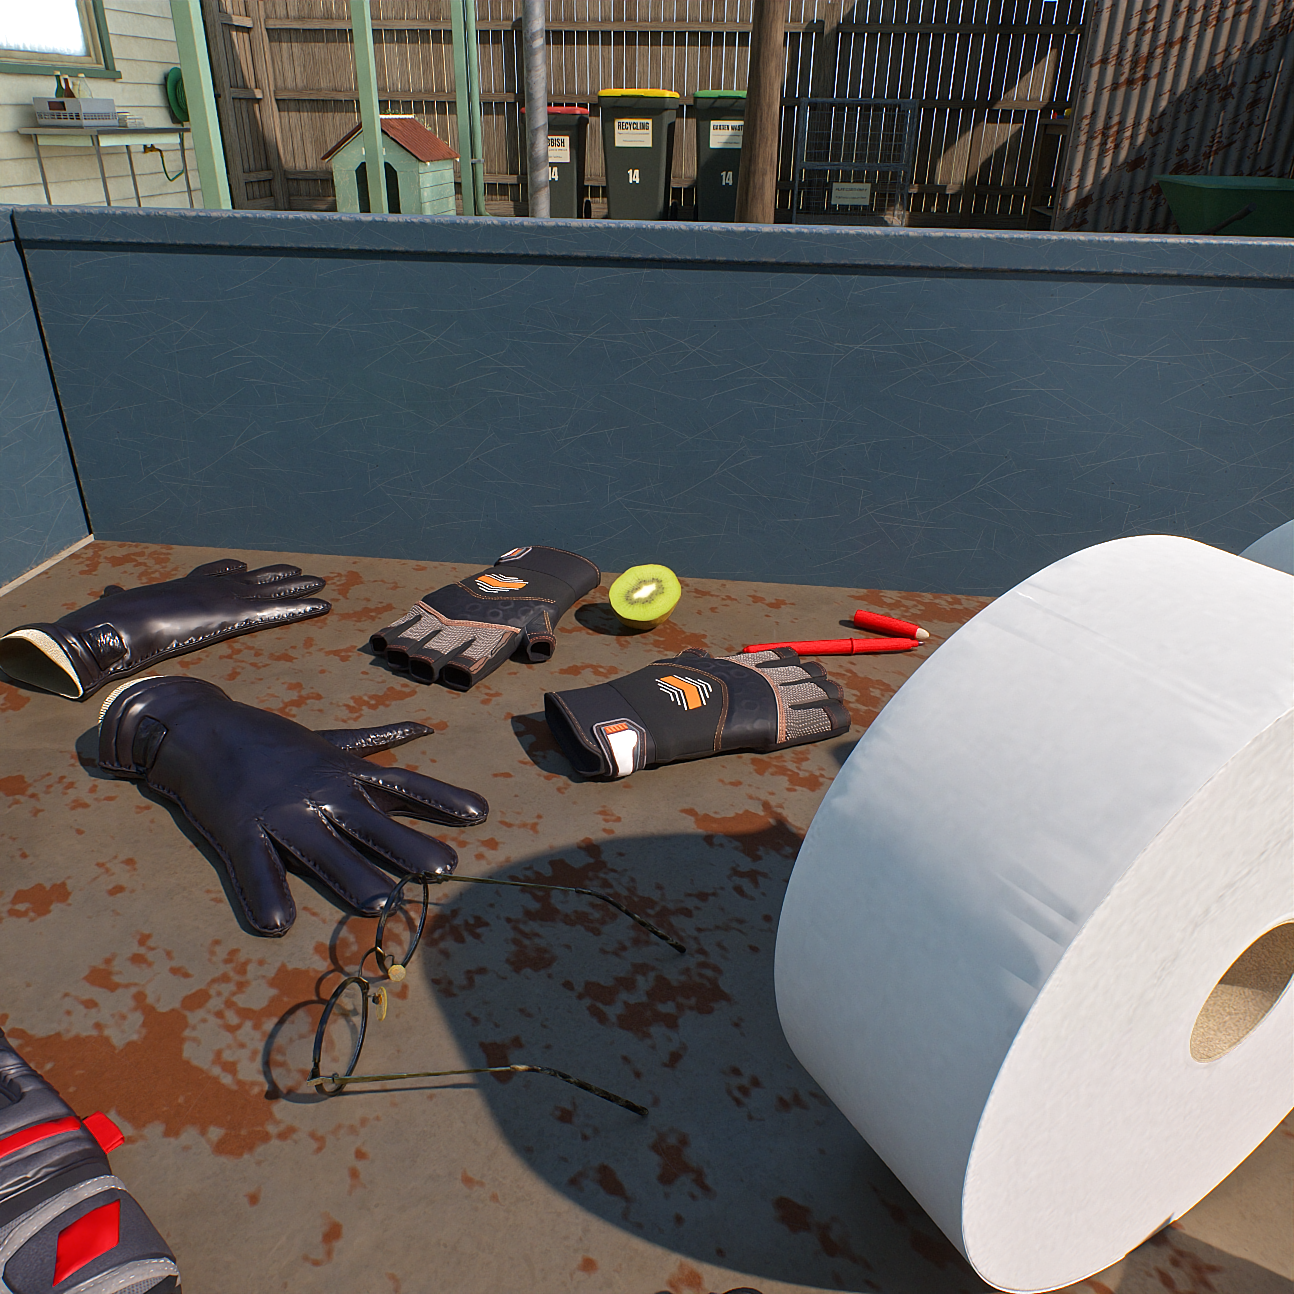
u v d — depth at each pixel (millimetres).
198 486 963
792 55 8732
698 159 8204
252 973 504
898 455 867
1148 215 5735
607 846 595
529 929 534
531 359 870
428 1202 400
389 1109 437
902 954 297
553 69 9007
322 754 618
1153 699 282
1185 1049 328
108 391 932
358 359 889
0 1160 369
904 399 846
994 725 301
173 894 554
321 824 574
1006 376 828
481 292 850
